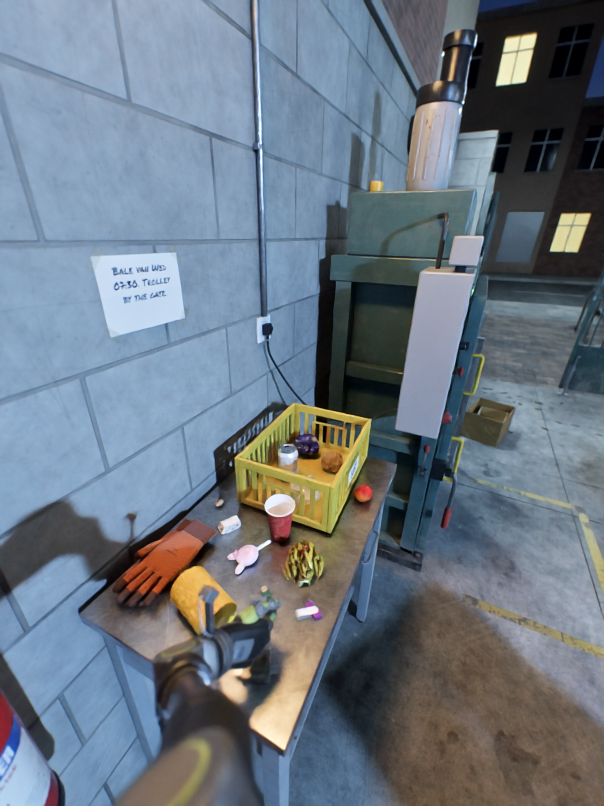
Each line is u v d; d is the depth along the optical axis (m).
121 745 1.021
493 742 1.260
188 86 0.756
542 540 2.080
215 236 0.919
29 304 0.572
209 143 0.839
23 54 0.504
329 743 1.246
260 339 1.208
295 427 1.347
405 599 1.725
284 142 1.113
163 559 0.835
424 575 1.847
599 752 1.244
